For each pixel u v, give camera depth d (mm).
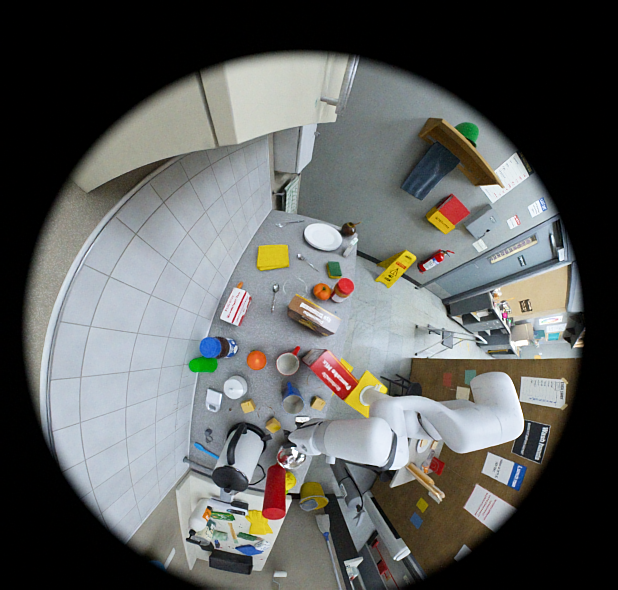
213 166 177
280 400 475
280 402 473
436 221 734
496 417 77
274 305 535
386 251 1481
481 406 109
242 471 233
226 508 275
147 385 206
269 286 546
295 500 939
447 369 997
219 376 456
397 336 1616
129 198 72
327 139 474
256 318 516
